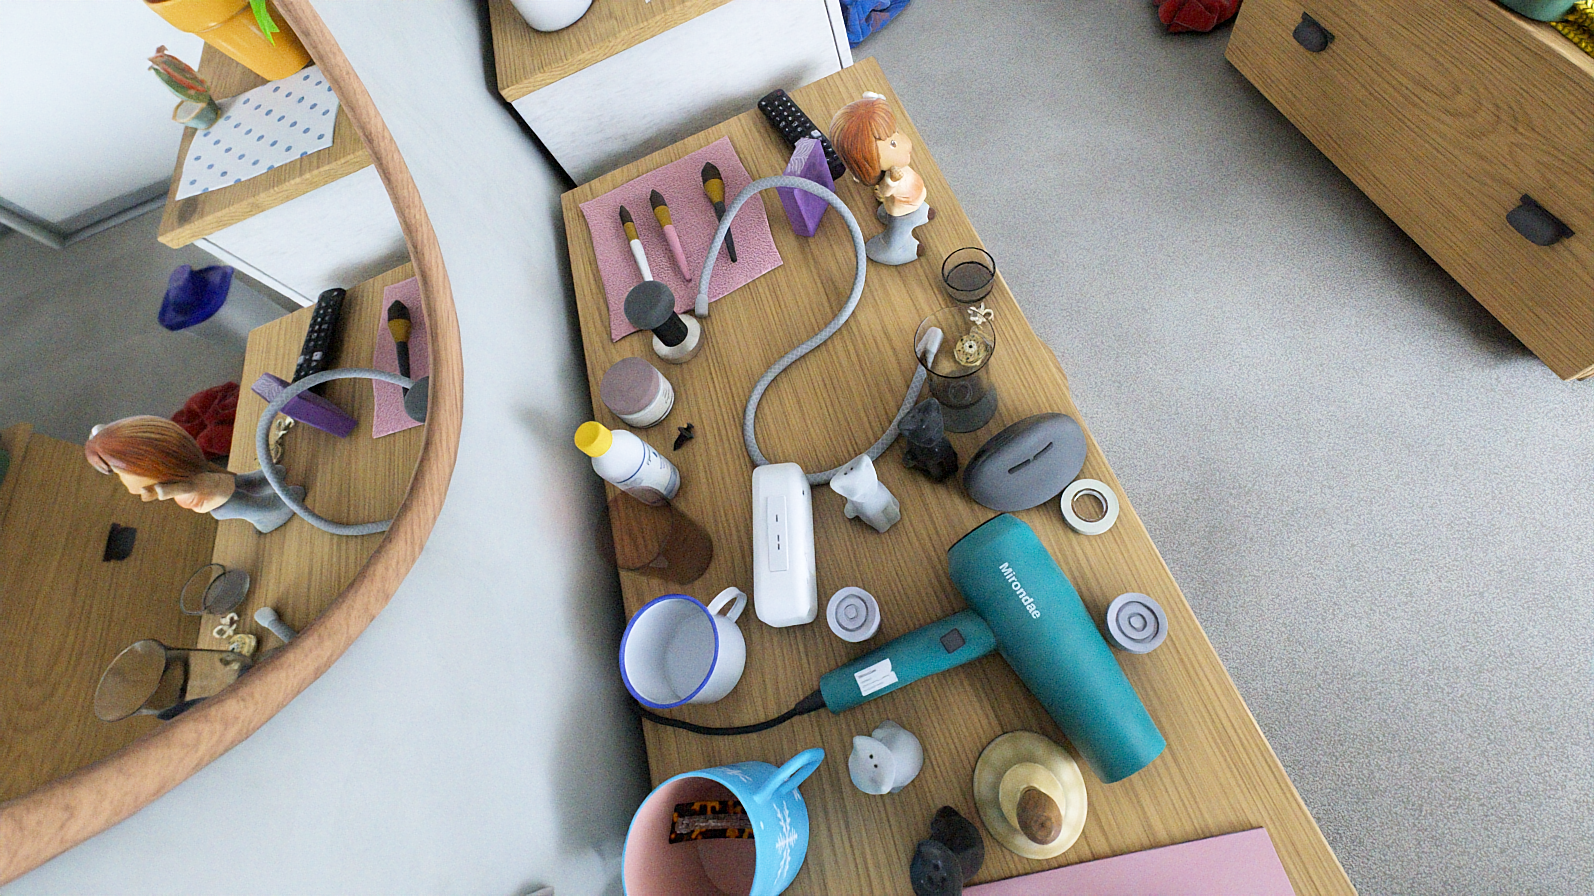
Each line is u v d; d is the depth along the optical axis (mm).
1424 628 1093
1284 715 1087
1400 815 1006
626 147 972
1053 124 1727
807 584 541
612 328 776
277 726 317
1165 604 522
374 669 376
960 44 1936
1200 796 467
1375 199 1361
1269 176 1511
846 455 643
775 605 525
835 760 532
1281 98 1496
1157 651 510
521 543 554
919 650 508
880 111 589
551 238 881
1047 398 618
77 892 236
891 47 2002
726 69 918
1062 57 1818
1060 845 467
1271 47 1470
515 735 461
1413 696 1060
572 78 863
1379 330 1309
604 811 523
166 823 266
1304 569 1167
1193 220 1510
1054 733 504
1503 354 1239
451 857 378
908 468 622
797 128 820
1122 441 1338
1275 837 449
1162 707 494
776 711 559
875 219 758
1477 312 1281
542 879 436
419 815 369
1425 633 1090
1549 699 1023
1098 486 565
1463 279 1248
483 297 651
